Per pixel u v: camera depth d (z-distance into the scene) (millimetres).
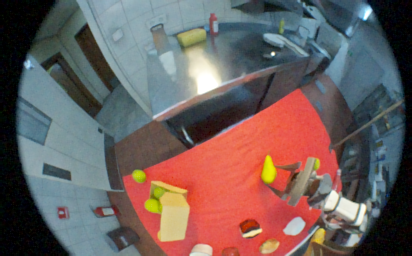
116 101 1703
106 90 1746
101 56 1058
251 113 974
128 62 635
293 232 136
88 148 577
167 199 191
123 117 1479
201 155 429
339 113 1137
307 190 162
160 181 382
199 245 206
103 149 894
